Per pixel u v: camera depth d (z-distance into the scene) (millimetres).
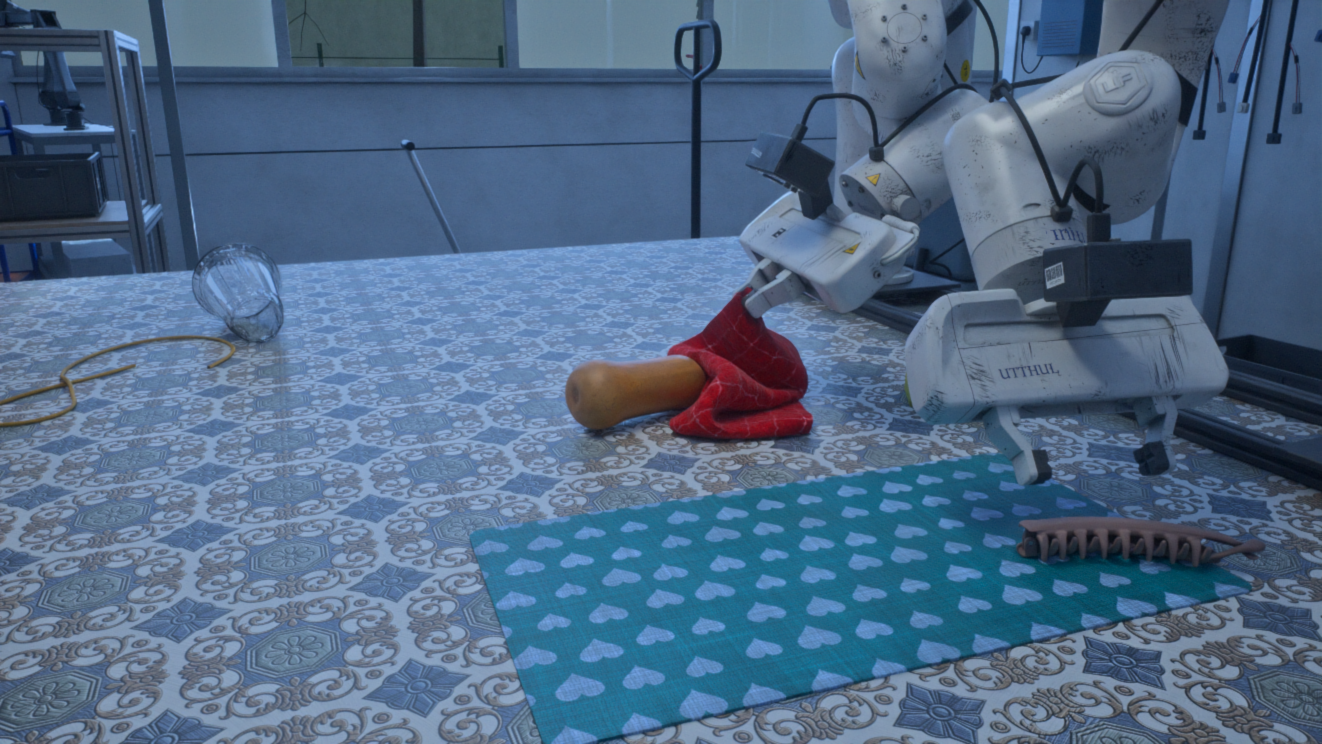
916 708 438
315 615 517
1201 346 613
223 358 1001
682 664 469
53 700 446
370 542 601
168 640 494
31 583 552
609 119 5886
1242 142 3020
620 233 6106
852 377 941
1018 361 594
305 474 708
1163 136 618
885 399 874
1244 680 458
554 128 5772
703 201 6266
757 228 894
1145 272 535
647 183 6087
